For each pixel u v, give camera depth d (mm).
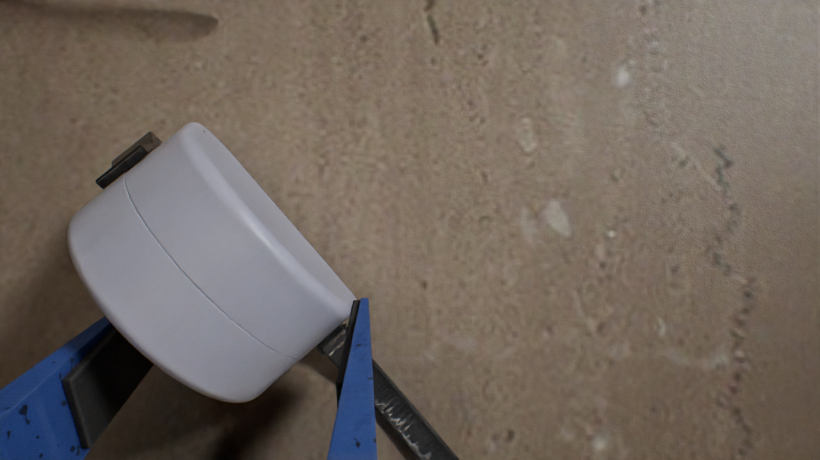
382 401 149
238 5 162
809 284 159
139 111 157
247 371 106
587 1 166
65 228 153
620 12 166
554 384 154
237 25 161
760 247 160
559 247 158
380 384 149
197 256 95
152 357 95
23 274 151
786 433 155
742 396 155
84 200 154
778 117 165
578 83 163
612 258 158
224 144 157
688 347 156
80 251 98
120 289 94
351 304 129
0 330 149
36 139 155
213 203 96
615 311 156
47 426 95
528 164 160
